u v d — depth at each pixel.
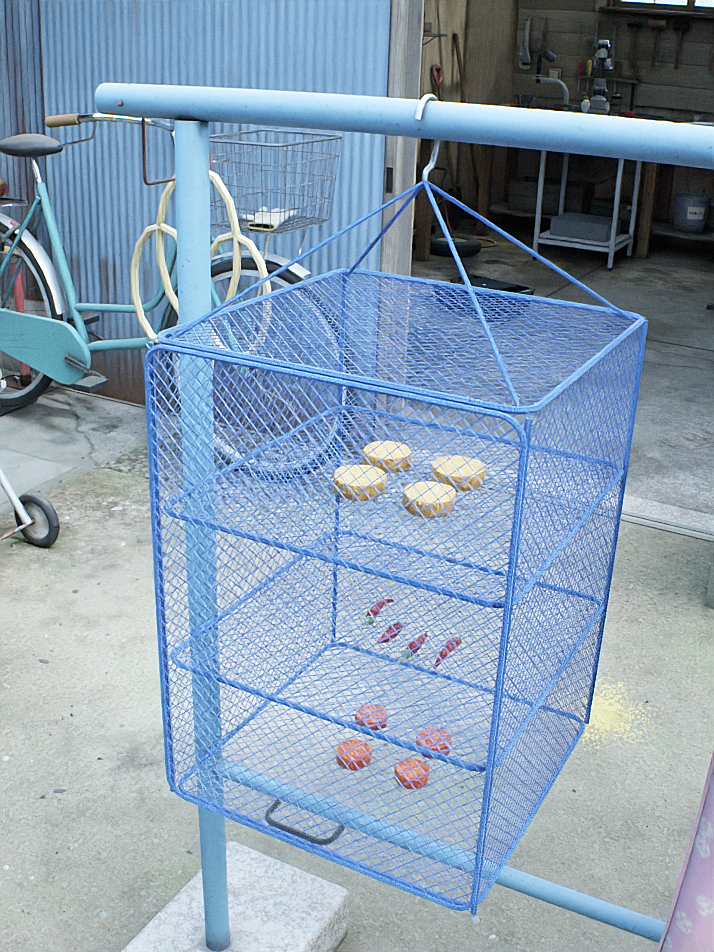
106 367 3.734
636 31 6.592
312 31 2.935
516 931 1.603
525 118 0.840
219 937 1.413
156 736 2.022
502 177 7.388
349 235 3.106
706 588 2.642
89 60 3.325
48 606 2.448
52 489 3.049
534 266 6.167
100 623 2.390
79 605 2.459
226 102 0.961
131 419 3.599
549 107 7.055
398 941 1.578
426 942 1.578
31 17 3.449
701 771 1.976
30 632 2.341
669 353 4.597
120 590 2.531
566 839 1.798
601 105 6.021
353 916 1.623
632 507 3.084
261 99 0.945
